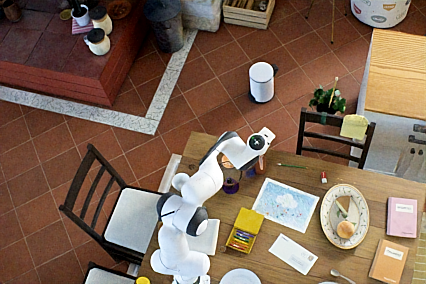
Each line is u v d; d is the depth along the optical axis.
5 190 3.776
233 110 3.912
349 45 4.103
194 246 2.634
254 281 2.505
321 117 2.775
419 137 3.001
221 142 2.215
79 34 3.955
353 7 4.179
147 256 2.637
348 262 2.515
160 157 3.780
